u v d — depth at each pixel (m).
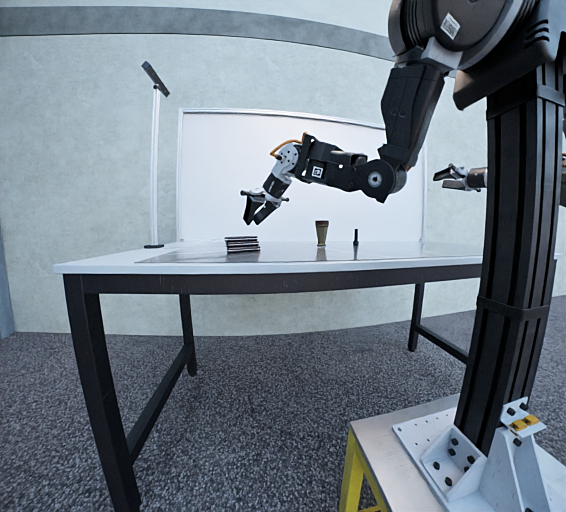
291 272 0.432
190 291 0.414
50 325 1.383
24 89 1.199
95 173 1.344
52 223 1.325
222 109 1.027
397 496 0.247
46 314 1.371
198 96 1.403
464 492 0.230
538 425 0.206
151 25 1.291
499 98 0.230
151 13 1.280
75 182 1.326
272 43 1.436
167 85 1.361
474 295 1.942
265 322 1.633
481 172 0.438
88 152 1.321
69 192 1.326
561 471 0.244
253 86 1.452
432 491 0.247
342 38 1.504
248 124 1.074
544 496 0.193
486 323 0.259
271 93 1.477
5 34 1.133
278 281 0.440
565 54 0.184
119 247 1.421
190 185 1.059
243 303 1.595
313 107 1.531
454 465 0.268
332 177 0.335
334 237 1.204
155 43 1.313
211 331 1.579
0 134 1.202
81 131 1.298
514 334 0.215
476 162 1.801
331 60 1.513
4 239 1.274
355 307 1.733
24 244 1.302
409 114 0.227
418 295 1.277
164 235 1.465
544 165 0.195
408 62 0.215
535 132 0.191
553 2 0.150
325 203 1.178
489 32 0.178
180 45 1.342
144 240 1.446
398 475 0.275
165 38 1.319
